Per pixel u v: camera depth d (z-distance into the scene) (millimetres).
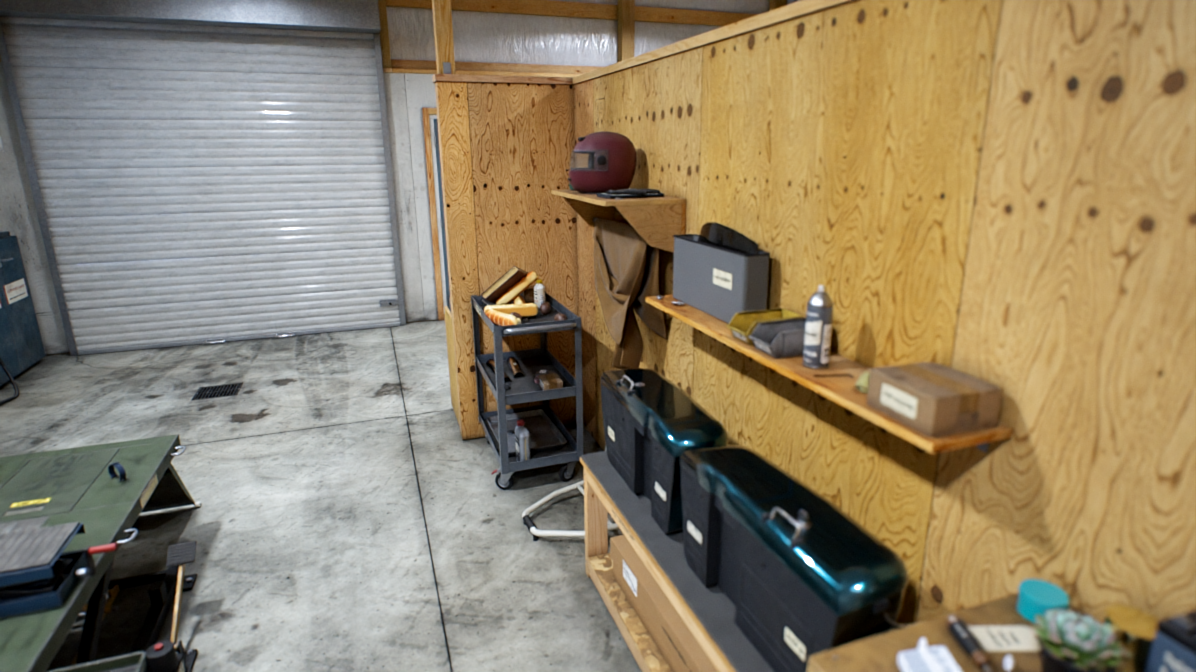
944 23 1397
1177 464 1064
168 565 2452
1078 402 1206
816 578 1346
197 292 6077
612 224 2995
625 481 2402
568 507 3322
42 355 5654
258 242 6149
